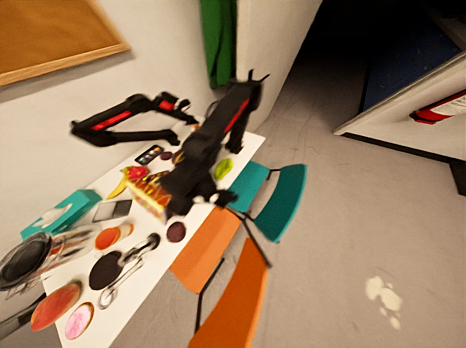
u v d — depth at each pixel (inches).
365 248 31.43
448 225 32.67
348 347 23.14
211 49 23.34
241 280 14.20
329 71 97.59
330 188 41.51
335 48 130.92
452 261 28.63
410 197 37.58
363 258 30.34
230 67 26.50
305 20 25.63
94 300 13.12
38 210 18.96
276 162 49.90
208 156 7.89
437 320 24.02
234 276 15.67
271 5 14.58
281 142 56.28
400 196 38.01
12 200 16.02
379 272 28.65
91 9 12.33
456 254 29.26
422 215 34.54
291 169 21.61
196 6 20.25
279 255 32.17
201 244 23.54
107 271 13.83
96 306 12.83
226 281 30.12
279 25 18.75
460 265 28.13
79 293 13.23
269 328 25.30
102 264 14.27
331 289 27.74
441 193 37.46
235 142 18.03
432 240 31.16
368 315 25.13
